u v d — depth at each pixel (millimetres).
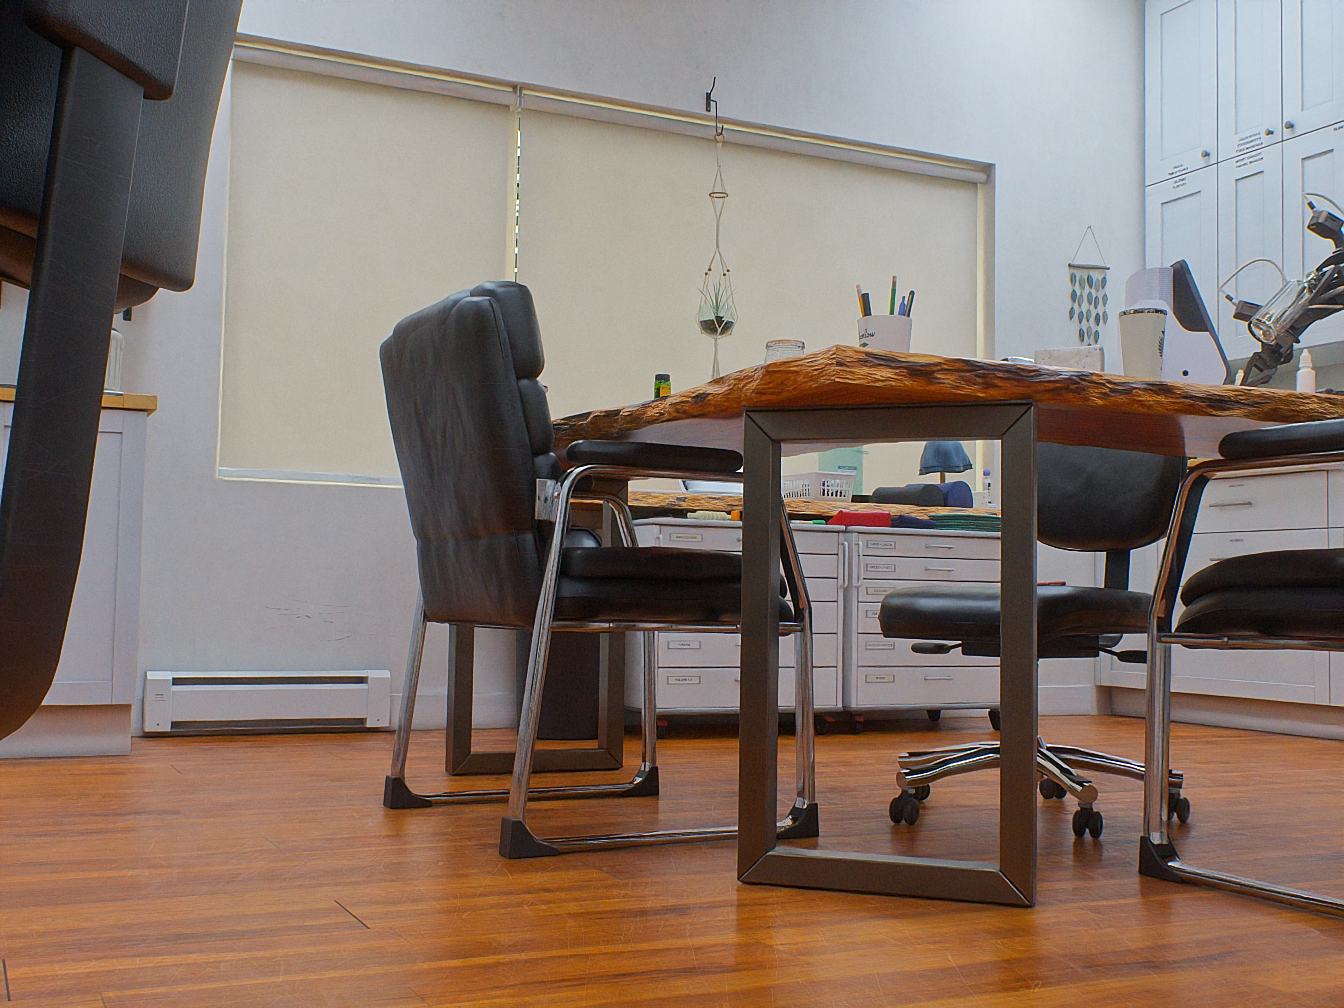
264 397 4587
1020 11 5827
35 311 674
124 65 710
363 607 4601
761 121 5298
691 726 4949
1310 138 5287
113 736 3815
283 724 4463
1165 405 2242
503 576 2570
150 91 739
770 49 5329
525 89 4987
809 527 4685
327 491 4570
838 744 4424
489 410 2510
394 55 4730
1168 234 5900
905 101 5571
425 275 4826
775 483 2281
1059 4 5913
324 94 4714
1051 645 2949
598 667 4453
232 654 4426
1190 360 2365
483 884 2200
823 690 4694
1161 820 2378
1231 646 2256
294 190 4658
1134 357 2301
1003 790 2117
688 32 5189
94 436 723
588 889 2176
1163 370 2364
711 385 2347
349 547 4591
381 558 4632
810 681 2707
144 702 4276
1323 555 2238
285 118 4657
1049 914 2061
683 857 2458
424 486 2790
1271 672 5051
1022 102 5809
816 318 5456
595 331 5075
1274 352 2781
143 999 1557
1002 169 5751
